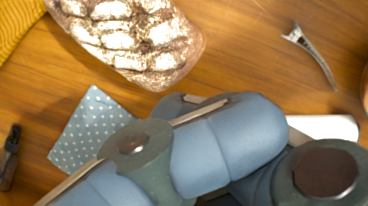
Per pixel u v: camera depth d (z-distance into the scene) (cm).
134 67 26.0
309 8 32.0
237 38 34.1
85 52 35.5
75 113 39.0
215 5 32.5
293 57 34.8
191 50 26.2
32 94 38.3
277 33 33.6
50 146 42.1
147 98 38.0
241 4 32.3
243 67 35.7
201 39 26.8
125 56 25.8
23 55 35.8
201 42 26.9
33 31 34.3
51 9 24.8
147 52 25.6
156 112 7.5
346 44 33.6
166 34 24.2
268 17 32.8
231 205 5.5
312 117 35.6
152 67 25.5
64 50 35.4
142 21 24.0
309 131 34.3
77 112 38.9
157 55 25.2
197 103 7.0
